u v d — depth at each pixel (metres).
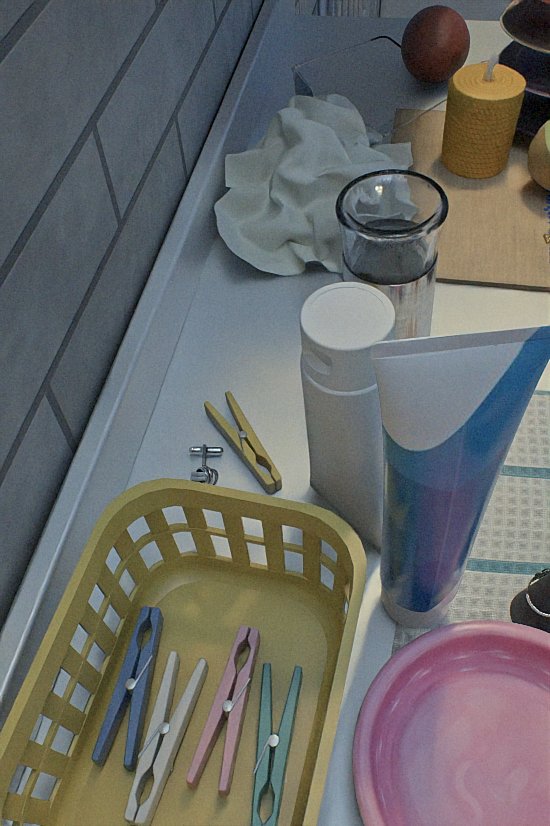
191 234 0.501
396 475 0.275
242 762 0.336
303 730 0.343
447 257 0.530
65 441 0.382
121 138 0.408
